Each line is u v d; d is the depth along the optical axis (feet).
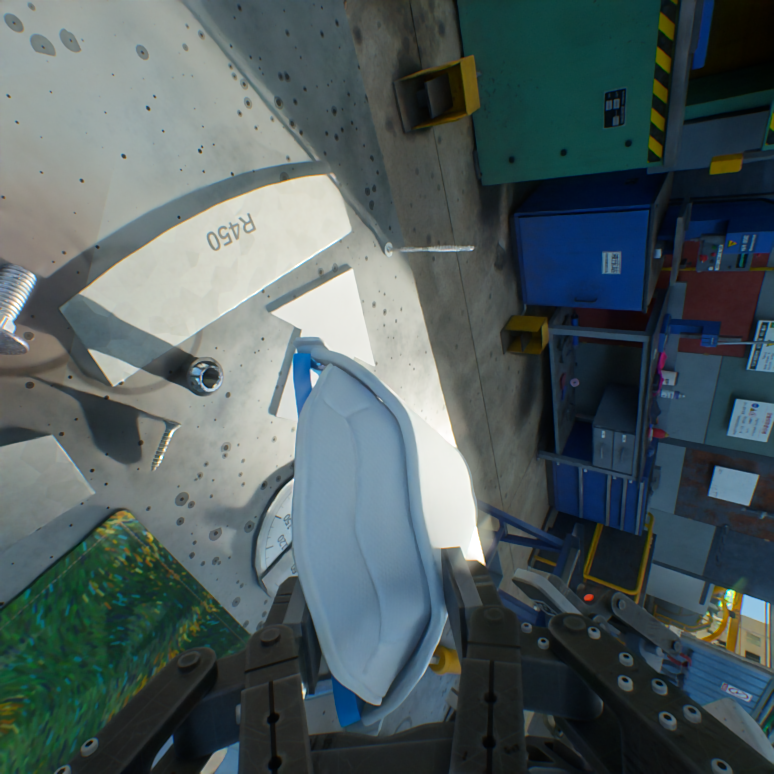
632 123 5.996
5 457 0.665
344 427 0.517
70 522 0.756
